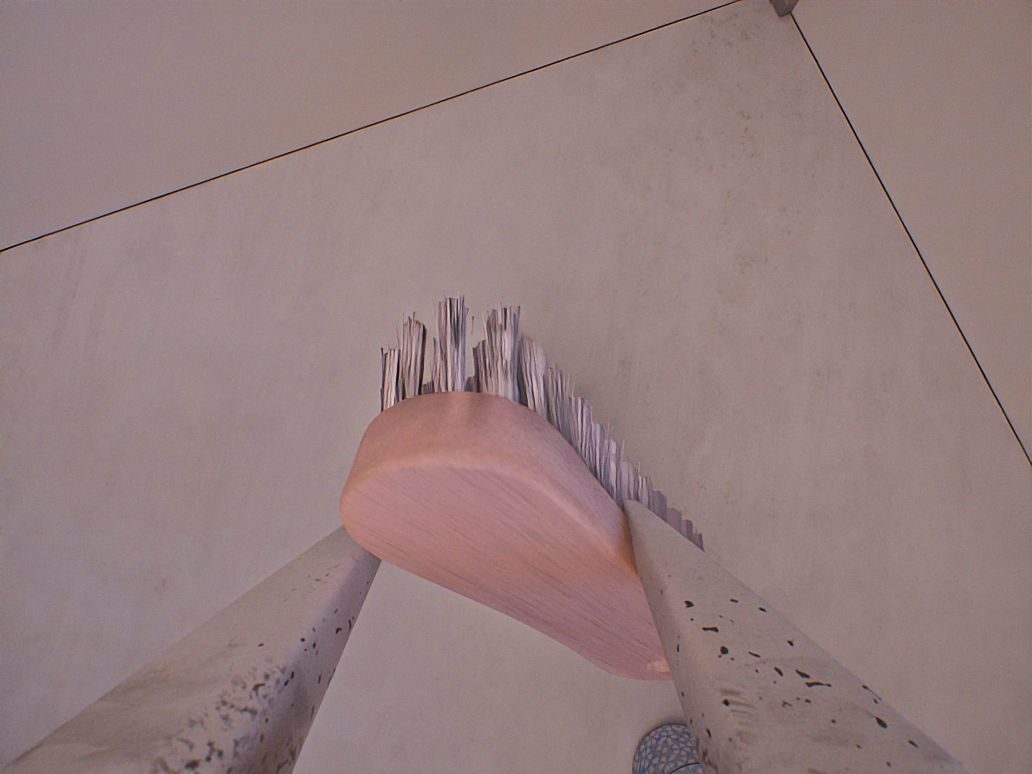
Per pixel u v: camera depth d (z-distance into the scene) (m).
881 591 0.462
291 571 0.108
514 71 0.500
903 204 0.507
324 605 0.097
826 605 0.456
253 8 0.338
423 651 0.426
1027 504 0.484
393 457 0.092
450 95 0.495
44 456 0.425
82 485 0.424
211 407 0.441
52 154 0.379
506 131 0.498
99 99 0.354
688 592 0.103
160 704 0.072
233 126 0.423
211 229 0.463
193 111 0.394
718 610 0.098
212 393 0.442
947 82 0.426
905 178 0.494
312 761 0.408
